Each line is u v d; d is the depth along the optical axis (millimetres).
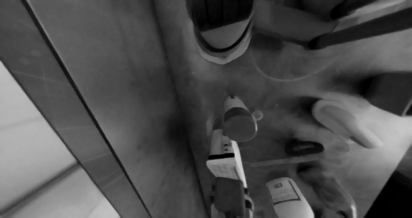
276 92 313
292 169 398
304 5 230
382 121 277
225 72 328
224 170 286
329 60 258
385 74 219
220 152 295
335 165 351
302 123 328
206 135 439
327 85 277
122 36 210
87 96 148
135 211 201
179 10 297
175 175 357
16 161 95
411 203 968
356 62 247
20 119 99
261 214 543
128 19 227
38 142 107
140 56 251
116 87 189
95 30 165
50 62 118
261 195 491
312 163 369
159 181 277
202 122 420
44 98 112
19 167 96
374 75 248
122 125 194
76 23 144
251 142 398
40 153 108
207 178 543
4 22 95
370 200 367
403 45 220
